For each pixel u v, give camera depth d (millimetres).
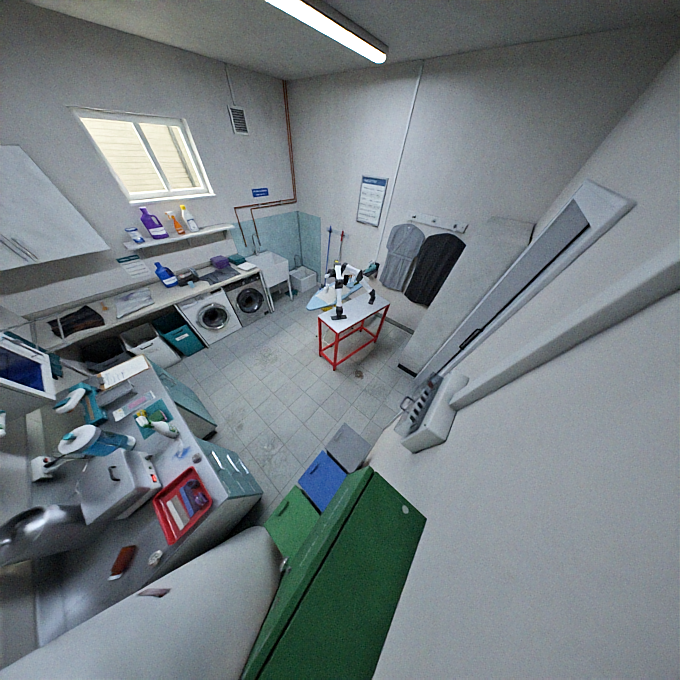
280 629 274
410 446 660
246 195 2537
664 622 107
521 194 1545
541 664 135
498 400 402
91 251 1618
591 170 984
